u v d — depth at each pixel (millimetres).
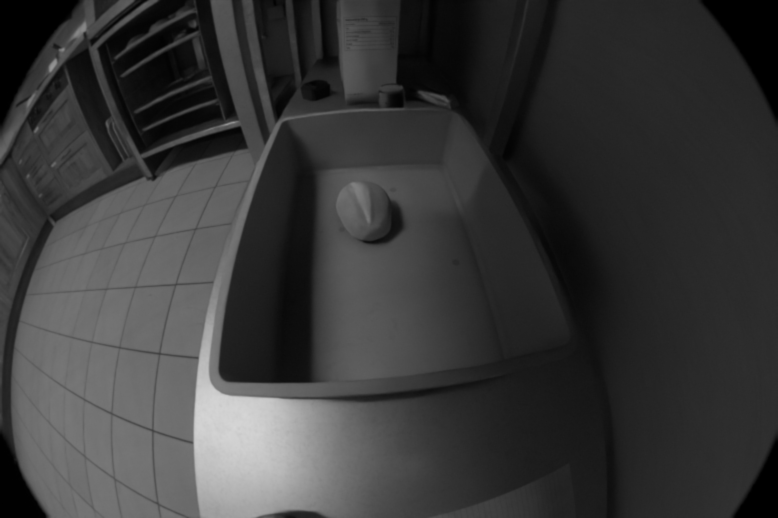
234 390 157
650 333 210
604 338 296
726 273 98
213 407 248
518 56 315
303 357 285
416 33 933
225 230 686
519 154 493
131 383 430
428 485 221
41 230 619
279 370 275
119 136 639
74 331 458
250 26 452
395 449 242
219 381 159
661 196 180
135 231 691
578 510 182
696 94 76
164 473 334
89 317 498
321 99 650
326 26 859
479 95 621
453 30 668
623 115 203
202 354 280
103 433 329
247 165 850
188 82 653
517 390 275
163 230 689
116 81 421
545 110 368
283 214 362
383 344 297
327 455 235
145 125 668
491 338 304
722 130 62
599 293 310
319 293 327
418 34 938
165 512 275
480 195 340
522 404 266
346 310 317
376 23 417
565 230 384
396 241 372
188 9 335
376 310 319
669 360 173
